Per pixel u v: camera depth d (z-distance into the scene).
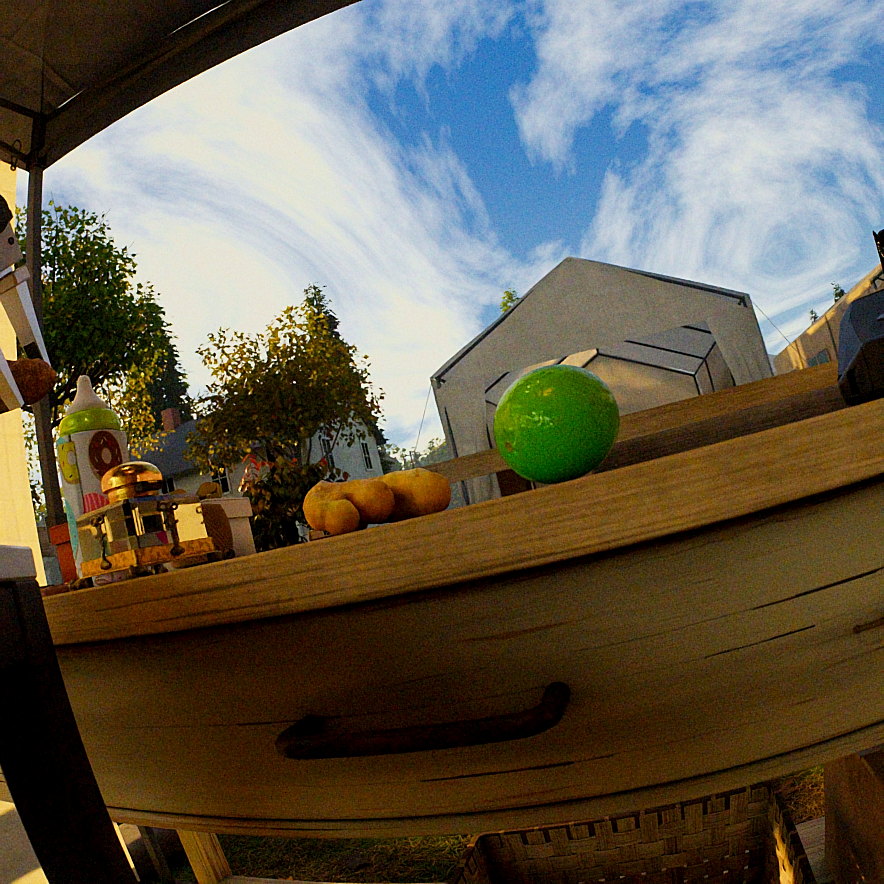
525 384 0.295
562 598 0.277
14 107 1.295
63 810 0.230
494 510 0.250
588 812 0.274
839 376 0.326
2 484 1.208
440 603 0.291
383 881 1.209
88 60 1.323
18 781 0.226
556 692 0.262
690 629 0.262
